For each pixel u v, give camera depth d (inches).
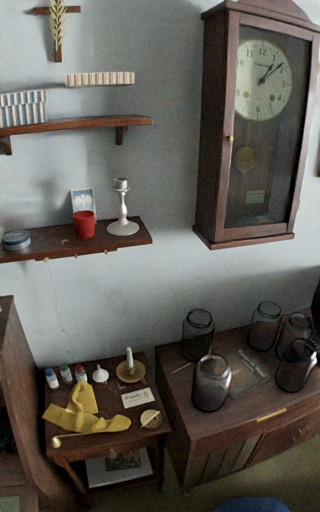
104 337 42.90
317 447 54.52
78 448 30.85
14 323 33.90
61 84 26.07
